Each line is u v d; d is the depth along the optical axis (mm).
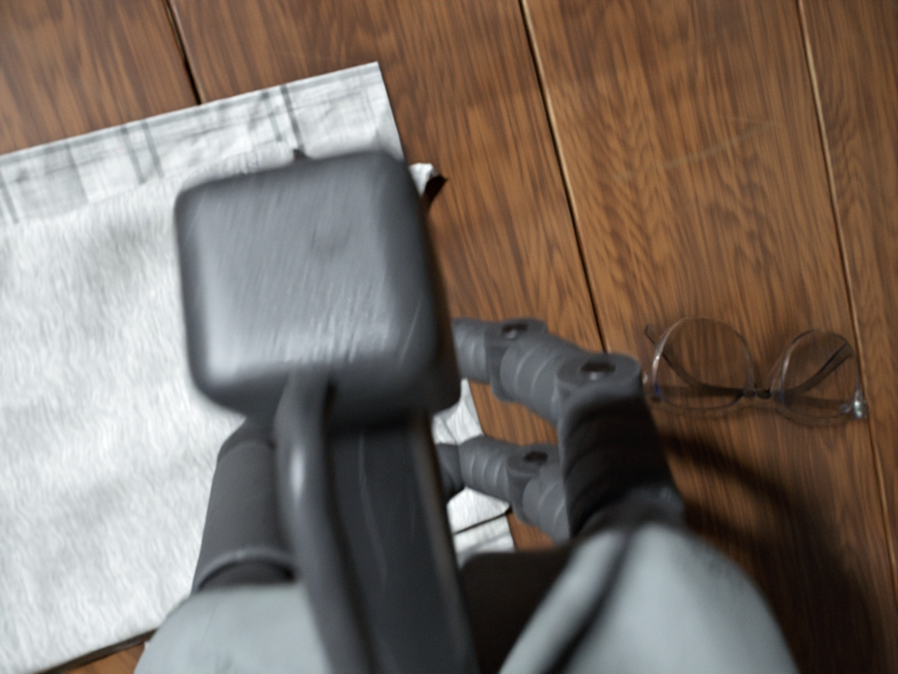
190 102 313
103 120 304
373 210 51
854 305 421
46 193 301
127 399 309
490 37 344
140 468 307
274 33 318
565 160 362
